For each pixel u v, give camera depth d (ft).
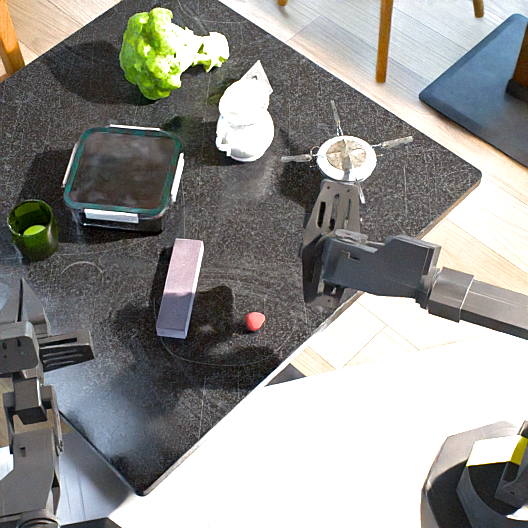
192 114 5.319
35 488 3.490
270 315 4.576
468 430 4.614
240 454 4.644
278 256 4.761
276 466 4.600
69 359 3.886
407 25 9.130
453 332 7.274
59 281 4.753
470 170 4.990
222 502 4.516
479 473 4.243
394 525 4.409
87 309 4.654
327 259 3.621
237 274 4.716
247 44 5.598
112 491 4.577
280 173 5.052
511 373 4.800
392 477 4.536
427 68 8.806
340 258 3.590
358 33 9.109
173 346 4.513
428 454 4.589
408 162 5.043
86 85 5.489
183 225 4.900
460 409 4.708
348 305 4.632
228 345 4.499
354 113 5.254
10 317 3.873
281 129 5.221
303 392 4.807
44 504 3.440
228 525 4.454
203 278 4.714
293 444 4.657
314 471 4.575
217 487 4.559
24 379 3.695
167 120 5.305
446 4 9.259
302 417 4.733
